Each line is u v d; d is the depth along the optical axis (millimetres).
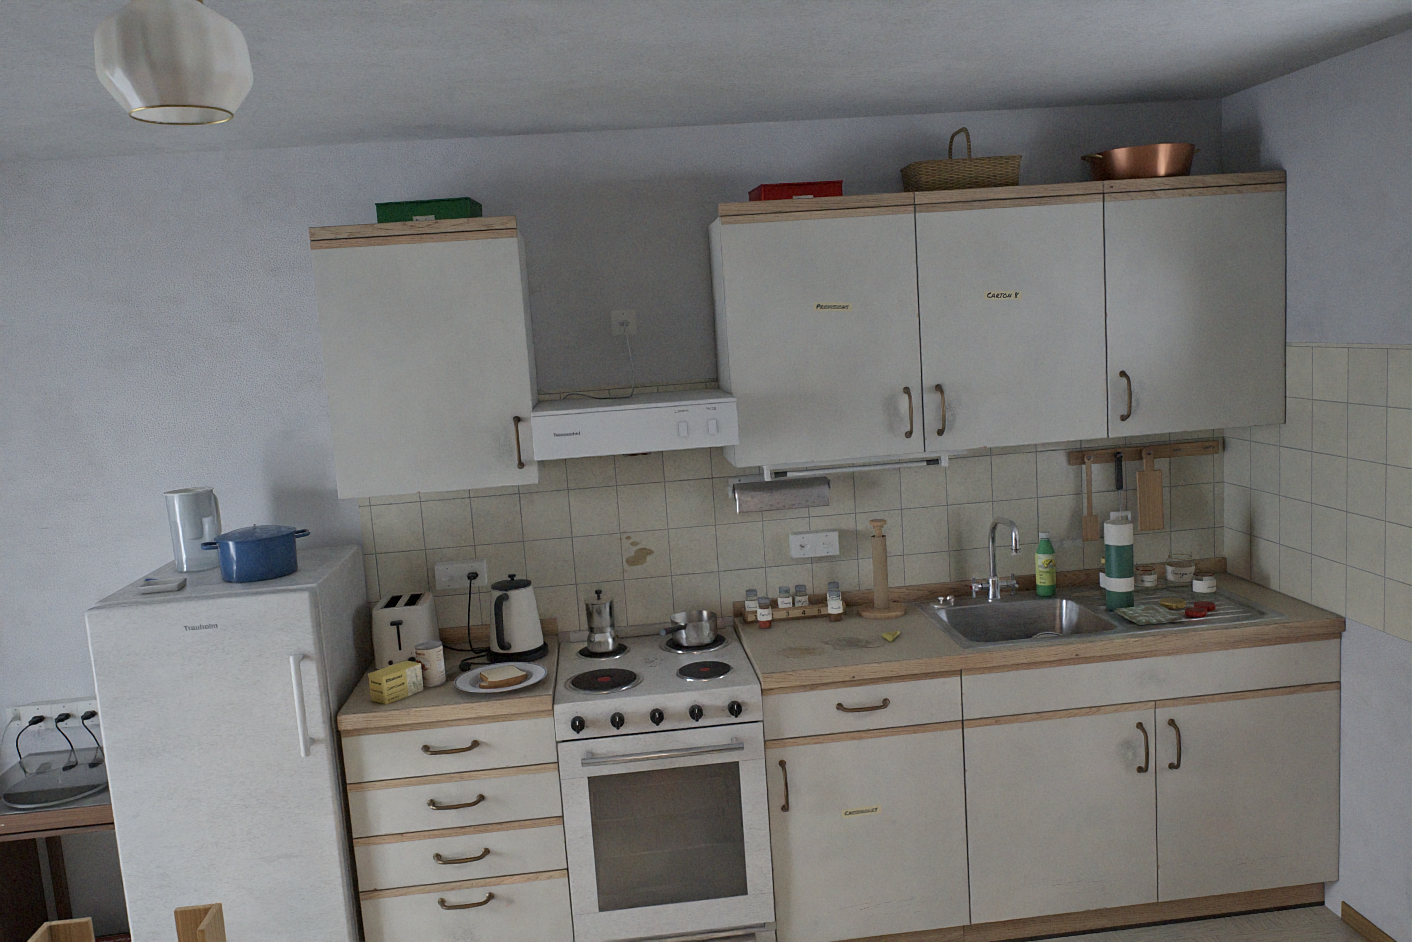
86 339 3220
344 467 3013
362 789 2872
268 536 2899
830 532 3458
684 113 3107
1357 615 3022
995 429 3182
